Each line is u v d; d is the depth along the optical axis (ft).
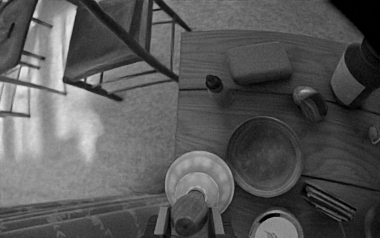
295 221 0.966
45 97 5.190
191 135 1.288
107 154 4.589
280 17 2.725
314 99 0.864
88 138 4.741
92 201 2.696
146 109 4.108
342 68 0.634
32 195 5.769
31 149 5.597
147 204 2.818
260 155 1.128
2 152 6.272
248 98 1.117
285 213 0.978
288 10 2.609
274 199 1.143
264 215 1.023
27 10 2.064
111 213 1.886
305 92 0.880
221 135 1.216
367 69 0.489
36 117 5.400
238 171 1.191
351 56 0.527
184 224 0.479
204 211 0.530
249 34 1.028
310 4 2.355
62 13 4.692
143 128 4.188
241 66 1.000
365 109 0.819
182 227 0.482
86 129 4.737
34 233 1.235
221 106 1.189
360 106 0.830
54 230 1.363
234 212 1.246
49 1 4.876
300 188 1.073
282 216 0.991
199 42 1.164
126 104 4.263
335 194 0.988
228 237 0.423
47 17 4.952
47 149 5.320
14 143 5.931
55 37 4.870
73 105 4.818
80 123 4.788
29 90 5.455
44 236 1.288
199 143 1.275
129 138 4.336
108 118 4.473
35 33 5.215
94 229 1.662
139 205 2.662
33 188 5.717
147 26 2.413
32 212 1.810
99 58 2.666
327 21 2.320
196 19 3.390
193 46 1.184
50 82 5.069
